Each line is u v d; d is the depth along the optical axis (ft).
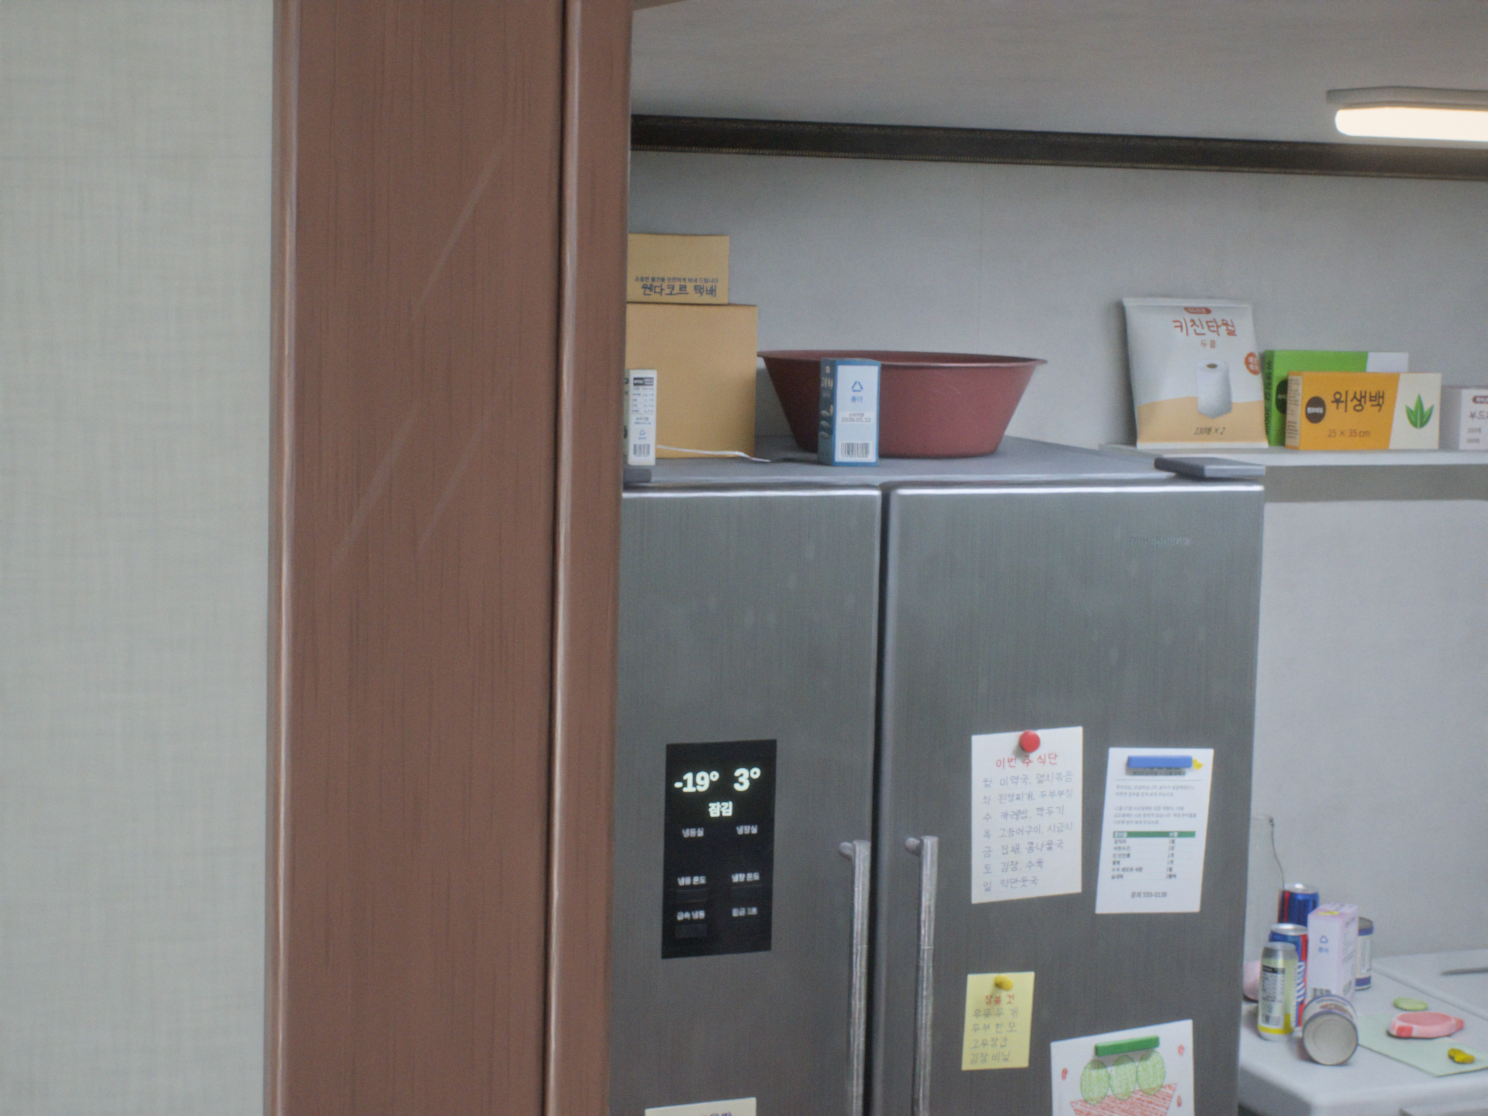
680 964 10.966
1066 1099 11.655
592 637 1.166
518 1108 1.175
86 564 1.114
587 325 1.152
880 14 6.914
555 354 1.150
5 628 1.105
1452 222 14.925
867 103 11.460
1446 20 6.674
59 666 1.114
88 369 1.107
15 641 1.107
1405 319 14.881
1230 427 14.134
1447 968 14.467
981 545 11.254
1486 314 15.062
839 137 13.514
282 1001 1.135
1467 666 15.248
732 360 12.001
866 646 11.116
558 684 1.165
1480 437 14.558
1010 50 8.091
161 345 1.116
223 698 1.139
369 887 1.142
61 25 1.090
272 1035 1.139
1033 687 11.405
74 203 1.098
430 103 1.119
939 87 10.133
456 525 1.140
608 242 1.151
